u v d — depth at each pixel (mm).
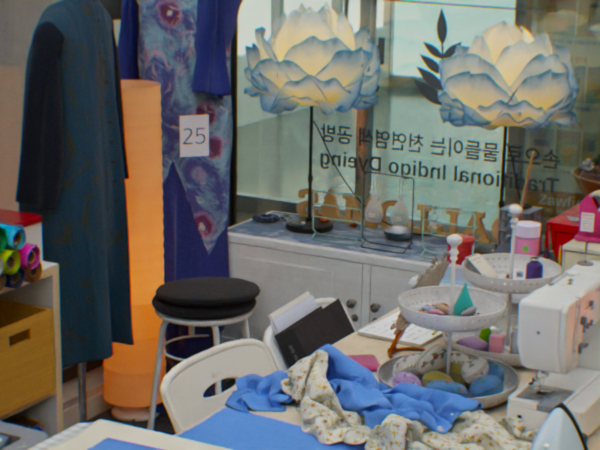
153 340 5175
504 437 3095
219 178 5229
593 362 3381
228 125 5219
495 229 5175
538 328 3133
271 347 3741
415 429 3102
